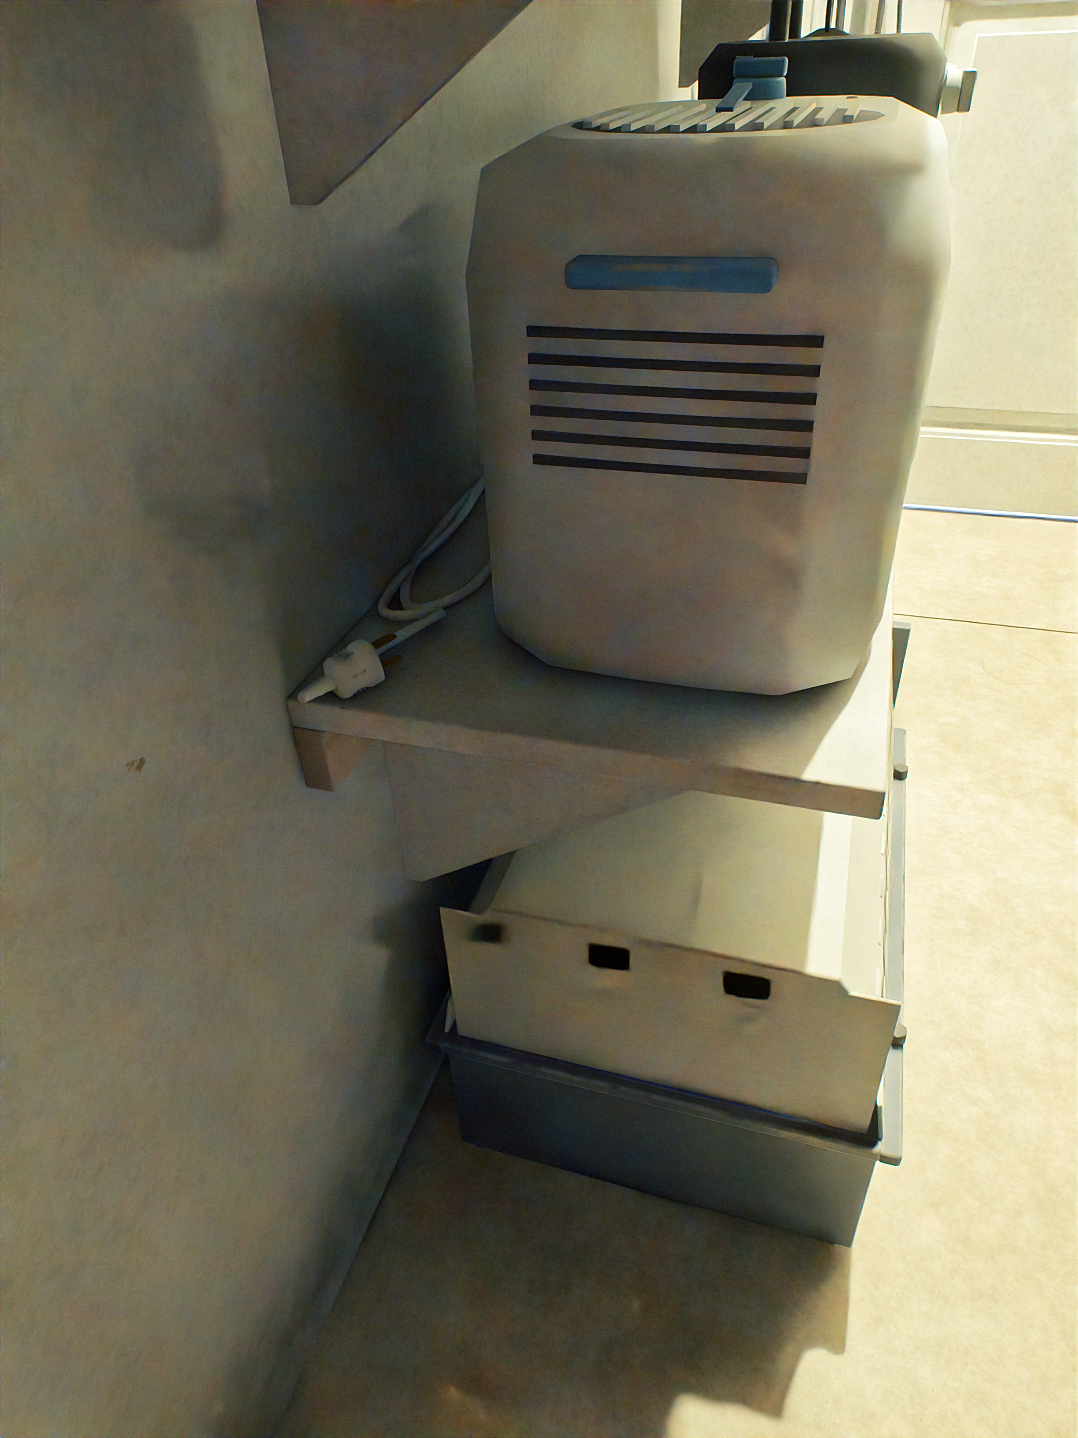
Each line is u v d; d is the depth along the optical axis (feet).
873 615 1.542
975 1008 2.822
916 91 2.093
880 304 1.211
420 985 2.488
